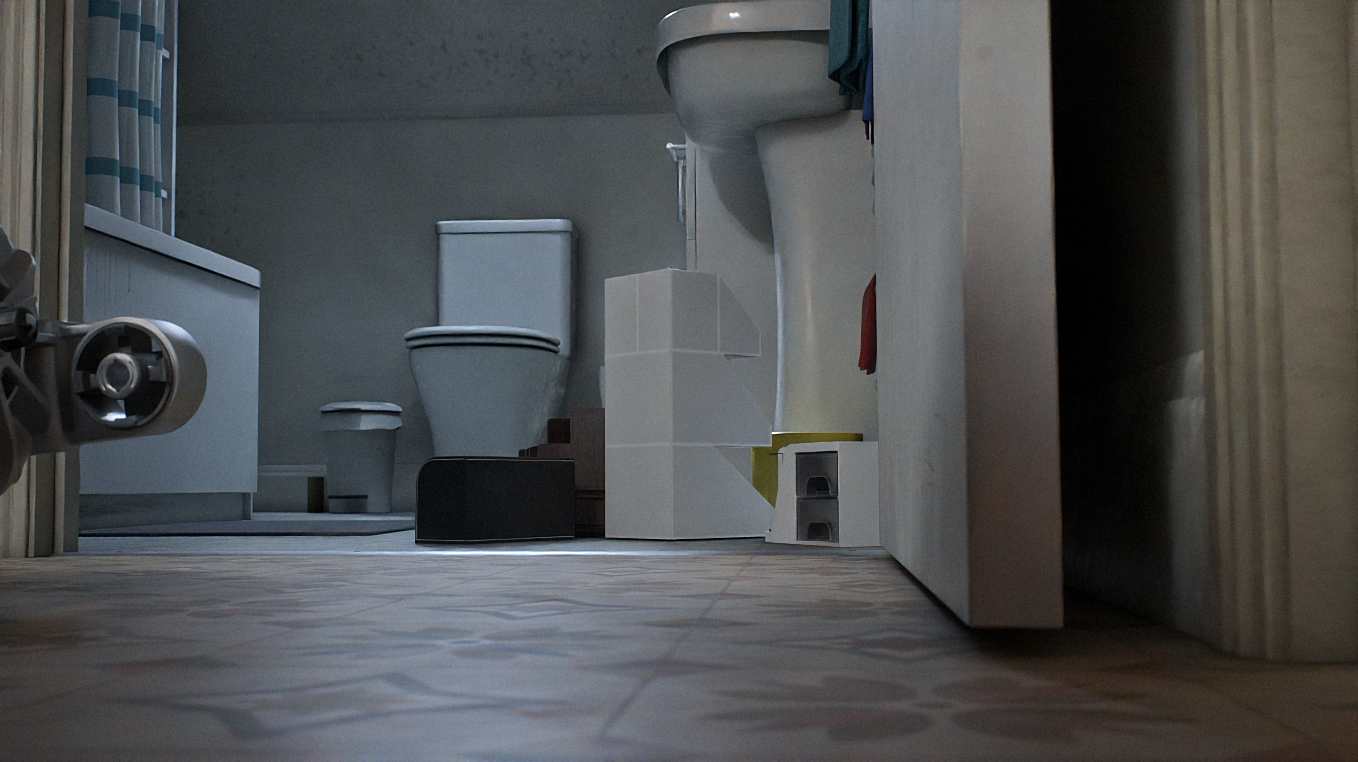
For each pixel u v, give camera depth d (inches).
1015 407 25.86
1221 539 26.45
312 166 179.00
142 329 40.54
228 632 30.86
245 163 179.71
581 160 176.32
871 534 71.16
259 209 179.22
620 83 173.59
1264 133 25.35
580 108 176.45
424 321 176.72
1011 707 19.96
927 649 26.99
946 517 29.96
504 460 78.73
